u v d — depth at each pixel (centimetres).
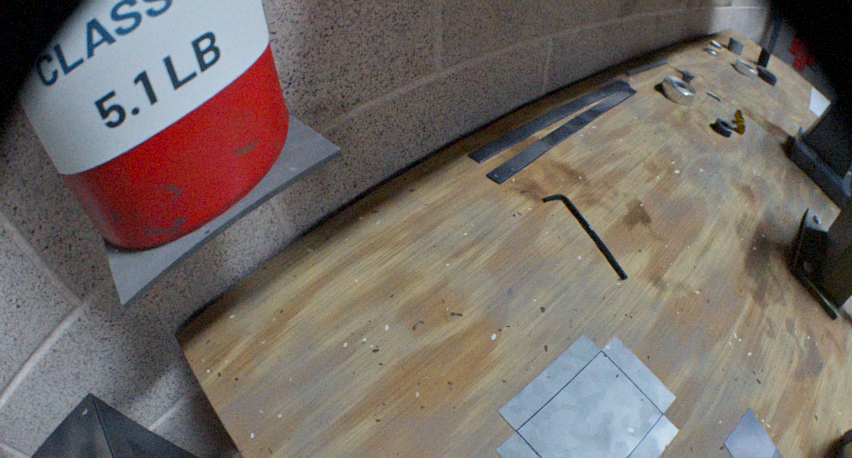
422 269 38.6
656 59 64.0
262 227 38.0
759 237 40.3
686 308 35.7
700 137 50.1
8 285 19.5
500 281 37.7
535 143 47.0
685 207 42.4
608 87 55.2
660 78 59.3
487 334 35.2
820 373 31.0
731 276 37.5
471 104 46.5
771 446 28.1
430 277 38.2
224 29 12.4
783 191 45.2
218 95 14.2
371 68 33.7
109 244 18.3
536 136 48.3
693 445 29.3
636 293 36.7
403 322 36.0
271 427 31.7
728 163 47.4
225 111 15.0
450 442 30.9
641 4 52.8
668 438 29.8
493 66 43.9
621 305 36.1
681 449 29.3
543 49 47.1
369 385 33.4
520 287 37.4
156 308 34.0
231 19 12.5
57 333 26.1
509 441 30.7
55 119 9.9
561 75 54.2
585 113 50.8
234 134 16.1
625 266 38.2
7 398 23.2
